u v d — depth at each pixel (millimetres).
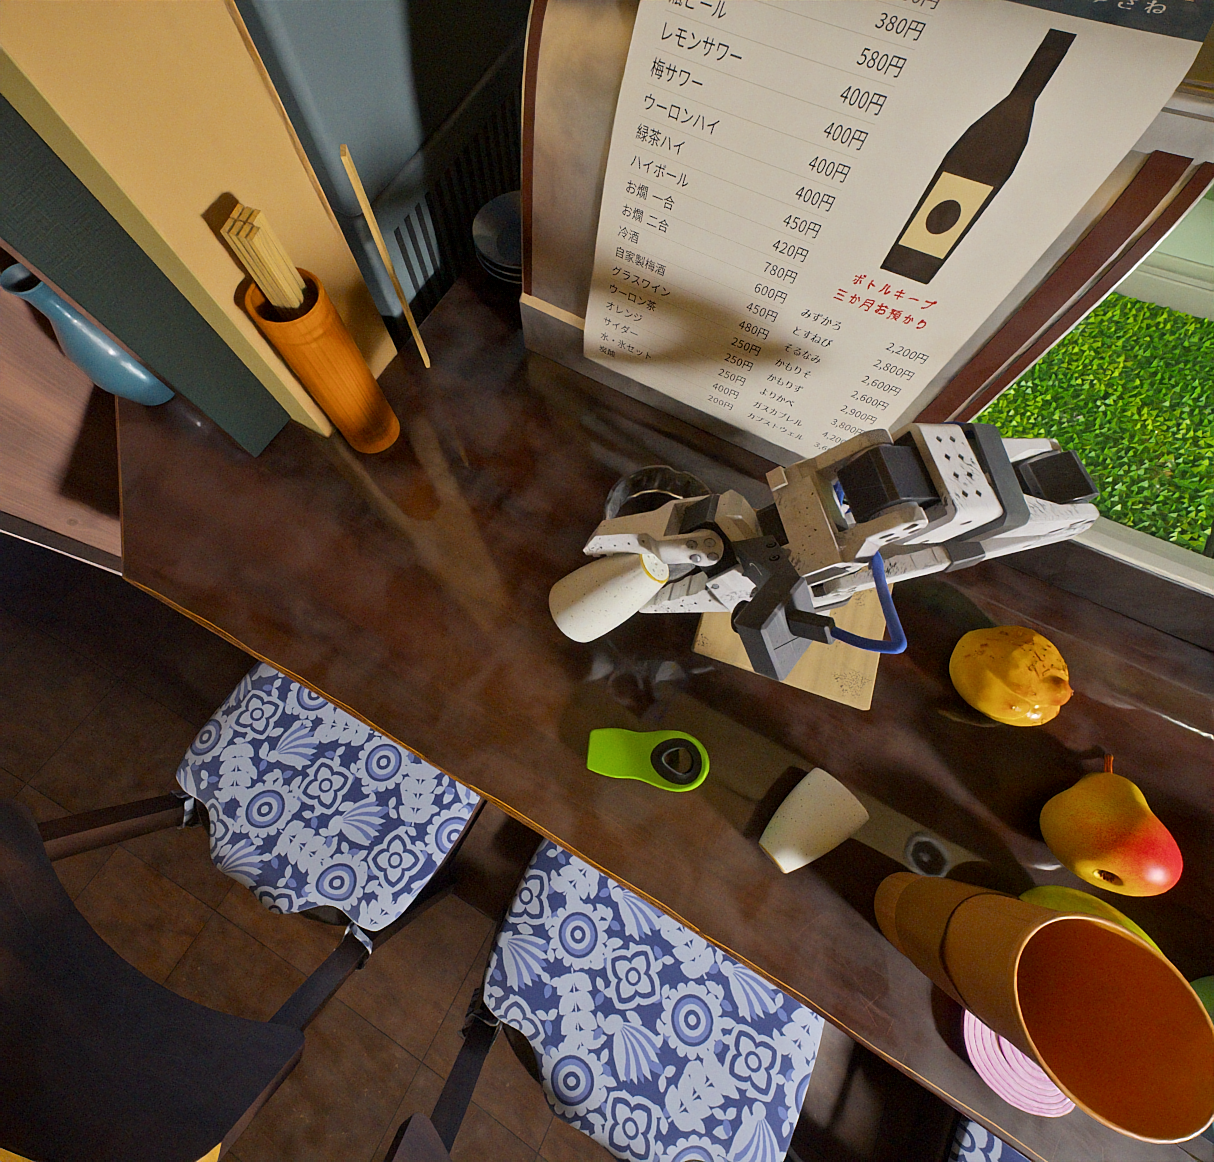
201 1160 387
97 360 494
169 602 498
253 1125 1145
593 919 667
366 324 528
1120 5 297
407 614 493
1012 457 281
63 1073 429
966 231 331
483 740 459
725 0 322
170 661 1437
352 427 501
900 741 458
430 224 599
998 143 307
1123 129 290
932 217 333
